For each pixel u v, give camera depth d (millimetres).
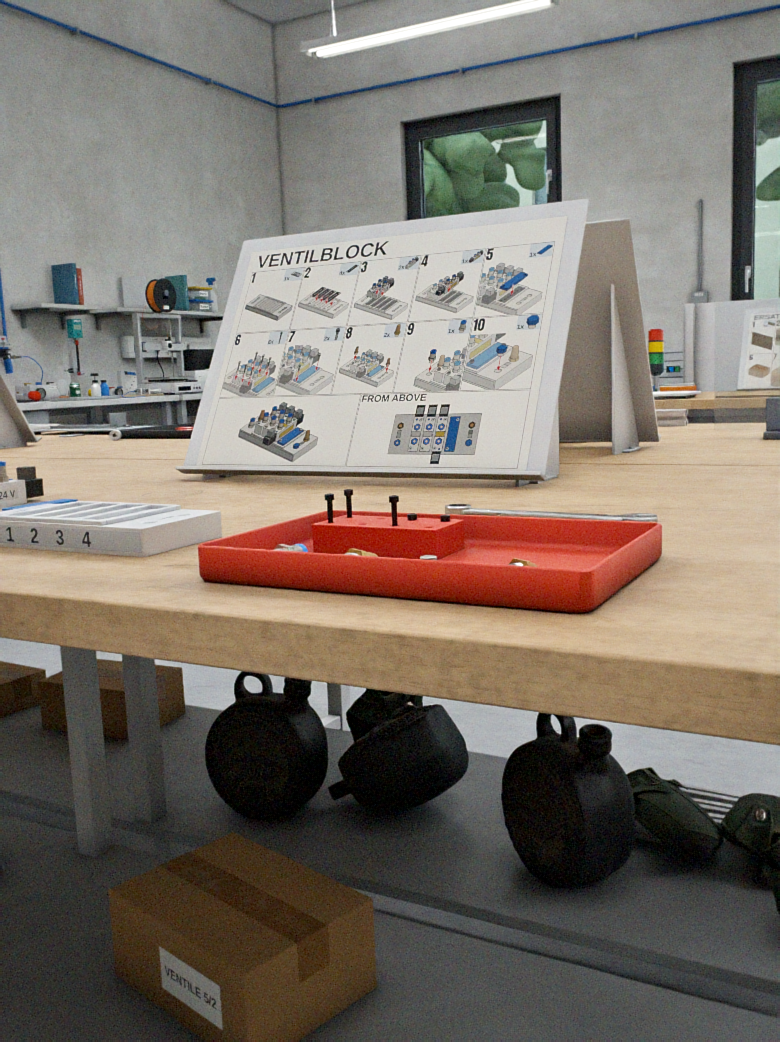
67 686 1540
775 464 1079
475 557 597
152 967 1183
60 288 5478
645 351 1281
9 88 5244
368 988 1196
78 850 1594
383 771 1585
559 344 992
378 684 454
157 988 1181
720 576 532
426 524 612
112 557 663
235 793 1672
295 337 1157
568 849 1365
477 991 1193
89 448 1804
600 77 6216
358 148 7102
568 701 409
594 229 1209
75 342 5488
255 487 1053
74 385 4849
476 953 1271
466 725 2692
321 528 629
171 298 5820
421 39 6748
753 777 2286
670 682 387
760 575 530
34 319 5446
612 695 400
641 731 2598
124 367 6070
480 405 1009
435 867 1495
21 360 5377
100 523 674
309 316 1158
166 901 1201
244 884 1233
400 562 502
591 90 6254
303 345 1147
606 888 1416
